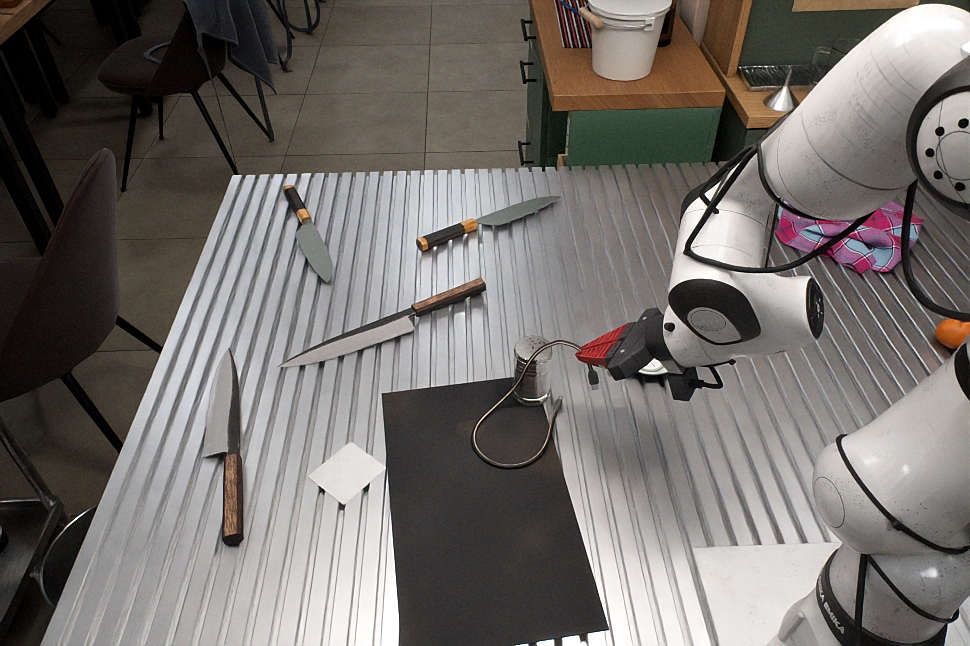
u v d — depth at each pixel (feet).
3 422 4.984
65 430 6.934
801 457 3.647
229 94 12.154
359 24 14.408
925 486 1.941
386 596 3.120
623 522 3.378
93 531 3.363
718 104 5.796
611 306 4.490
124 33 10.775
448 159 10.594
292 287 4.639
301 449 3.696
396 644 2.971
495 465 3.588
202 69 9.151
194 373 4.090
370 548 3.286
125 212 9.612
